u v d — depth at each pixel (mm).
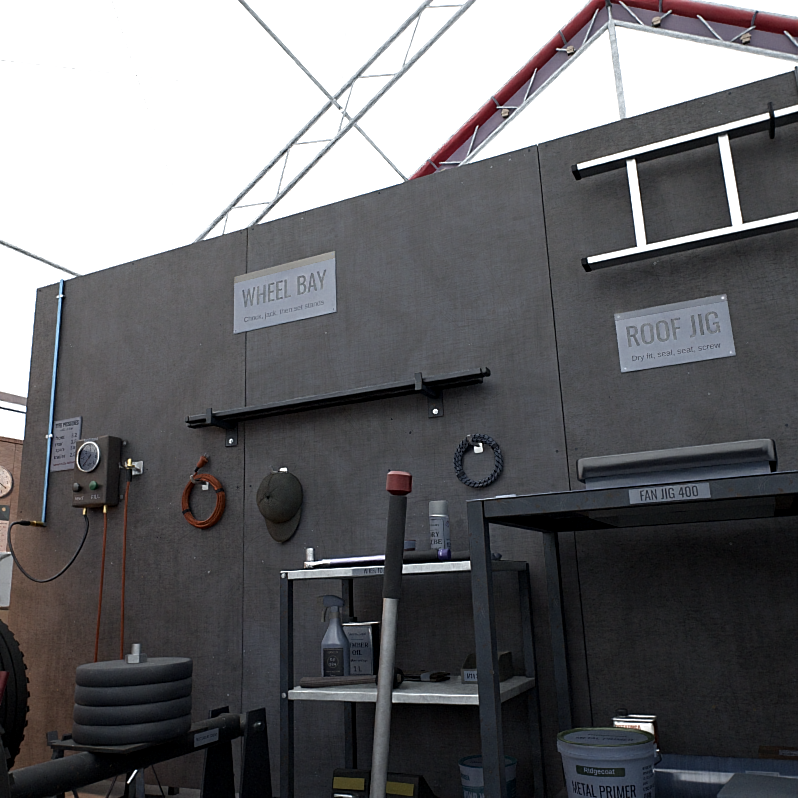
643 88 8405
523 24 8603
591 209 2554
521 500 1686
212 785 2391
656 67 8388
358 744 2524
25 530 3439
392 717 2491
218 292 3221
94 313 3537
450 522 2544
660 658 2175
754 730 2036
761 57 7895
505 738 2319
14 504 6161
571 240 2563
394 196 2922
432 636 2489
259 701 2723
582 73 8780
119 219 7540
